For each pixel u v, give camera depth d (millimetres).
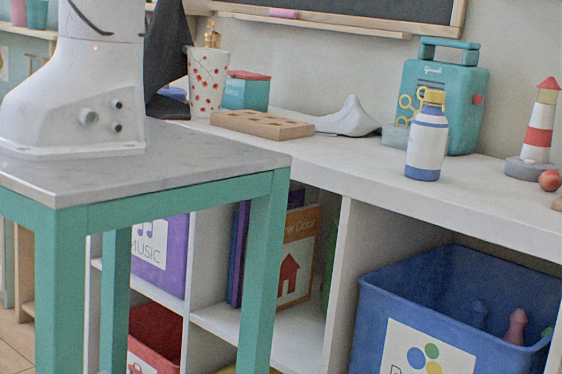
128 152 857
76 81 825
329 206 1584
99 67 839
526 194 1000
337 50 1503
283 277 1361
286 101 1626
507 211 894
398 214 1153
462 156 1242
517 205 931
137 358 1525
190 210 825
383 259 1155
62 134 817
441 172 1089
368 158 1138
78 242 701
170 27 1300
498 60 1259
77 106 820
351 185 1018
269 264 983
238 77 1459
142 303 1716
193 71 1329
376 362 1069
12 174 721
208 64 1314
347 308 1106
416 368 1017
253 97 1470
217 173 843
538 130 1096
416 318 1005
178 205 806
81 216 696
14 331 1968
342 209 1039
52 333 710
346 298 1094
